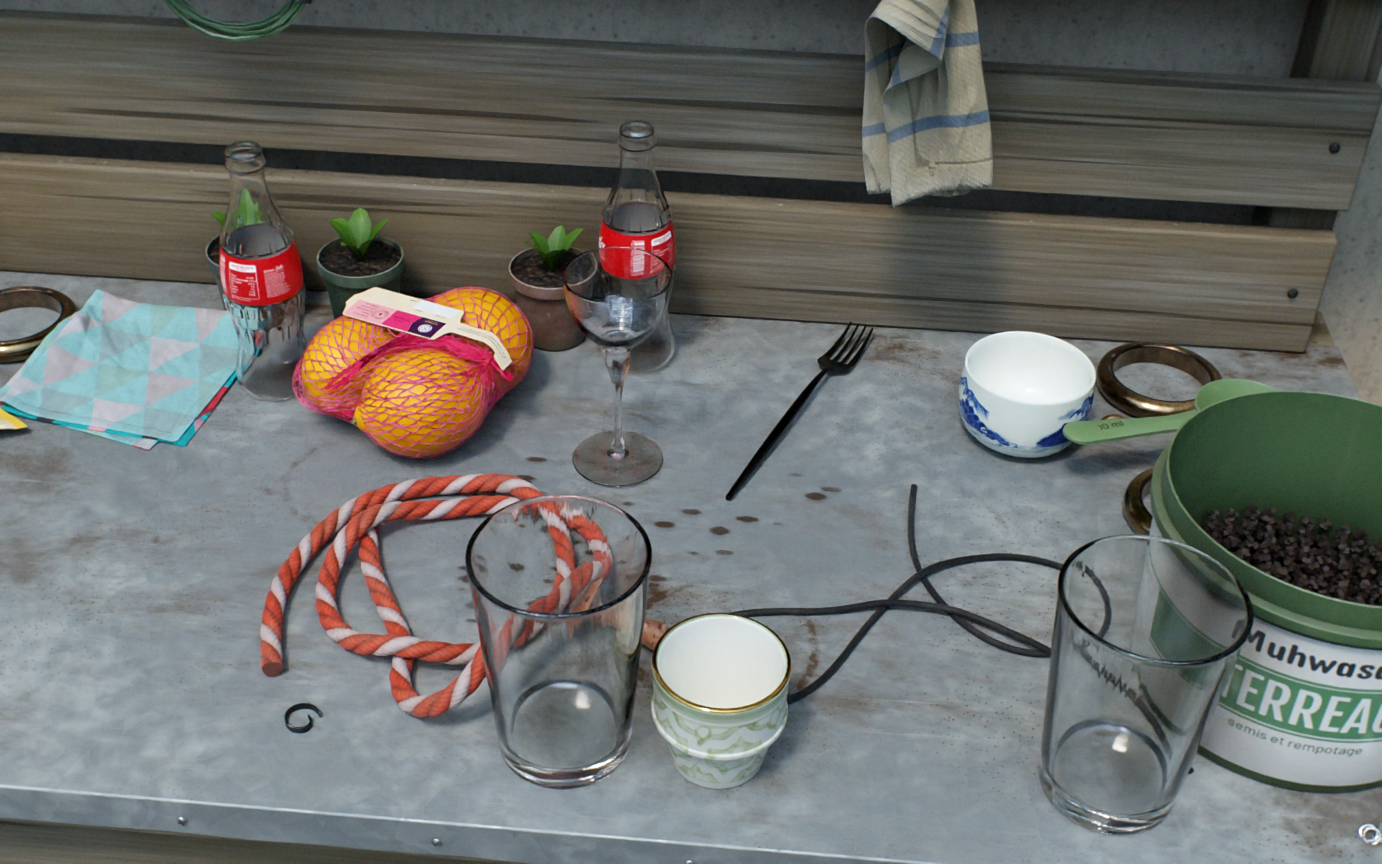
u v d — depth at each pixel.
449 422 1.004
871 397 1.101
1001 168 1.087
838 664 0.893
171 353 1.121
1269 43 1.108
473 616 0.924
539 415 1.079
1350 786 0.825
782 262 1.146
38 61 1.104
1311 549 0.917
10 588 0.936
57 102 1.122
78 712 0.860
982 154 0.987
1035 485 1.028
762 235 1.134
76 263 1.200
